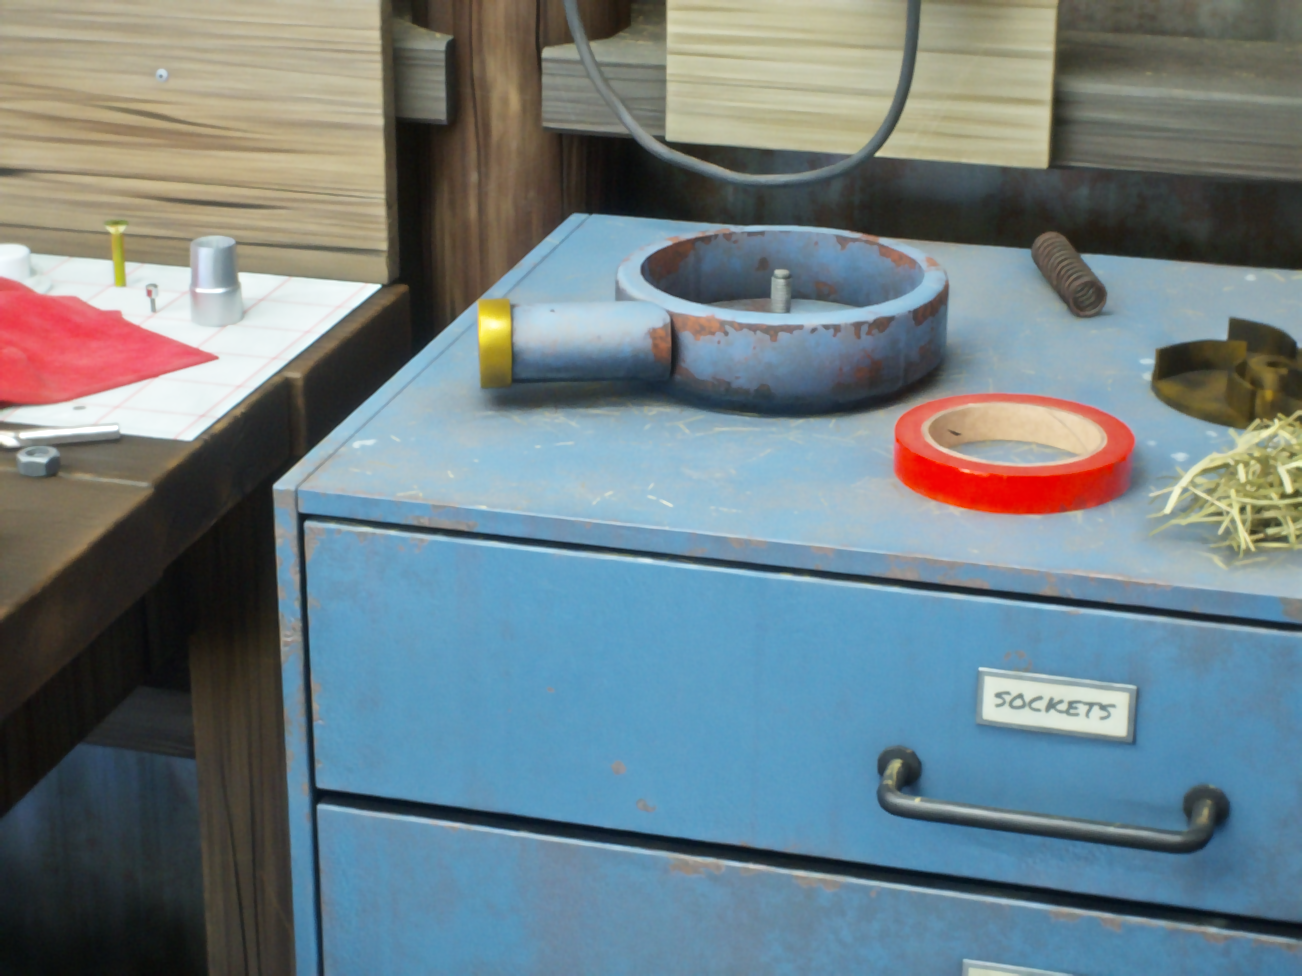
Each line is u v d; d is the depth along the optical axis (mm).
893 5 1518
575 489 1212
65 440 1398
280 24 1613
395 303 1640
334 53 1610
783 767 1196
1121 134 1529
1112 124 1528
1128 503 1199
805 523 1176
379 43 1601
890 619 1158
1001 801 1174
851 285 1411
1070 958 1192
